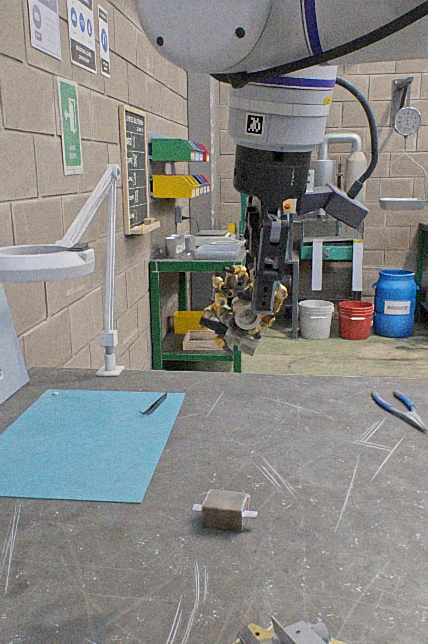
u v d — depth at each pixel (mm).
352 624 582
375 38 365
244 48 382
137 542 714
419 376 3873
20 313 1828
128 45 2961
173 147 3387
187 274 4841
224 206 5196
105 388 1217
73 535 729
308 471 876
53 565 674
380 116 4864
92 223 2476
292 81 523
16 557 689
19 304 1819
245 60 398
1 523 755
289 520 755
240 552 693
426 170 4924
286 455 926
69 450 945
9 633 576
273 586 636
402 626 579
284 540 715
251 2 365
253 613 598
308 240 4865
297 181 580
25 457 924
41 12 1923
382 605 607
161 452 936
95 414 1083
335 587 634
